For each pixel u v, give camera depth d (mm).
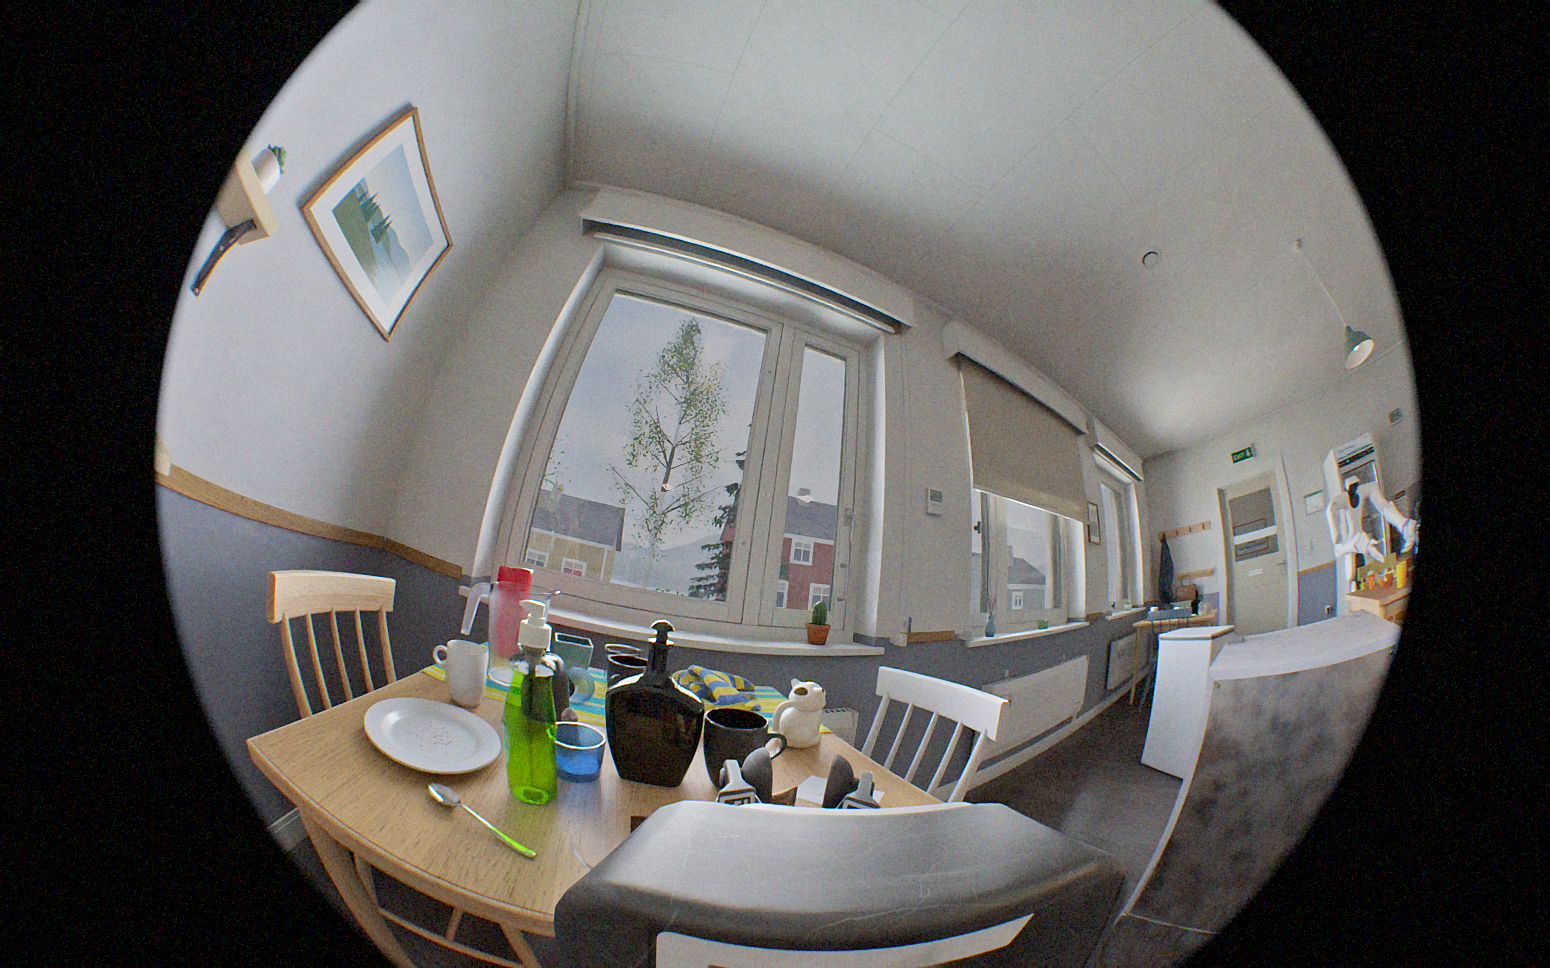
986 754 1193
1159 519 2905
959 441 1709
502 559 968
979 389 1851
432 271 634
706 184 1355
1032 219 1226
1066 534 2226
